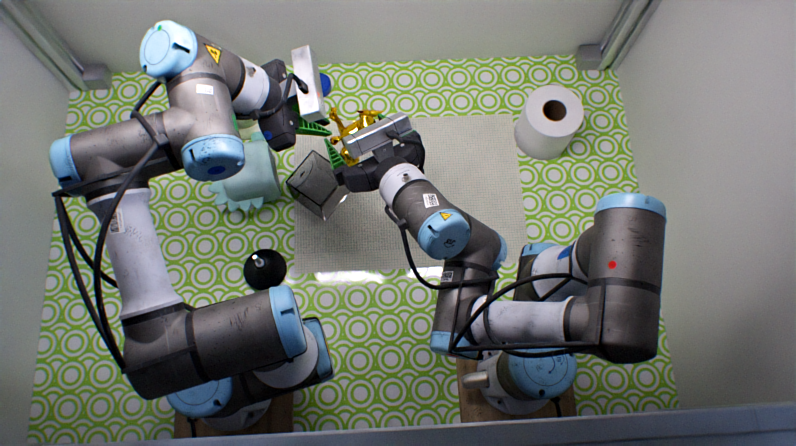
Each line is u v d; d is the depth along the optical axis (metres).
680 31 0.949
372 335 1.038
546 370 0.809
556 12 1.084
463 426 0.348
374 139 0.799
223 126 0.608
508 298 1.061
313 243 1.087
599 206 0.673
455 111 1.172
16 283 0.971
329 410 1.000
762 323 0.777
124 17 1.033
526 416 0.987
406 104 1.175
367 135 0.793
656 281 0.624
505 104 1.178
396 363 1.025
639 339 0.599
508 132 1.160
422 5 1.047
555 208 1.114
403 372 1.020
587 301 0.645
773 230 0.747
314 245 1.085
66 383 1.006
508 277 1.073
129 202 0.601
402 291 1.062
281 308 0.602
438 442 0.346
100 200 0.590
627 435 0.348
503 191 1.122
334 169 0.859
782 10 0.710
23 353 0.981
